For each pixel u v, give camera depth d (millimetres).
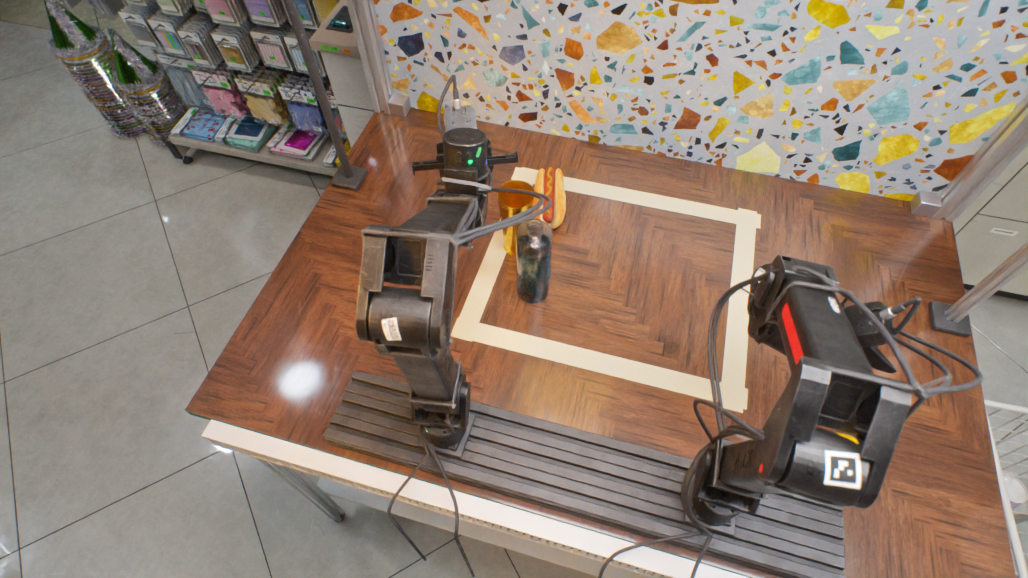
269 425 953
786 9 981
